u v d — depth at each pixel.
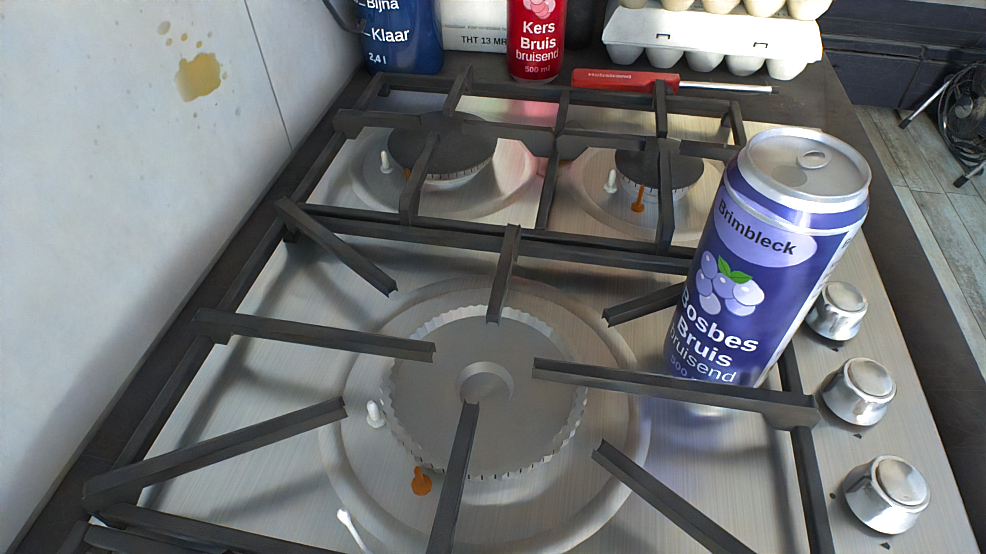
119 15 0.328
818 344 0.379
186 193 0.410
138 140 0.357
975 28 1.965
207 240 0.442
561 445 0.315
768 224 0.242
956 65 2.098
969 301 1.602
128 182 0.354
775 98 0.623
